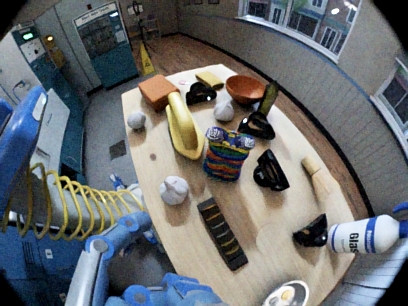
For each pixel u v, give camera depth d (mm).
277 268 160
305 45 1015
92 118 1643
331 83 983
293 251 172
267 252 179
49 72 758
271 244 186
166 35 3811
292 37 1100
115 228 71
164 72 2138
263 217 212
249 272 164
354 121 873
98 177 1183
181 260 181
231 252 163
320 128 1436
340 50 673
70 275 368
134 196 762
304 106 1560
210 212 208
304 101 1519
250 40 1768
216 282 159
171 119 280
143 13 2675
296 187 235
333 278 112
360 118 777
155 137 302
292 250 174
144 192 240
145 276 753
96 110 1731
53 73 829
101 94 1961
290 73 1498
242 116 330
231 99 364
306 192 227
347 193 980
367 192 815
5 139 58
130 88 1942
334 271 122
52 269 271
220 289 151
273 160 231
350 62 603
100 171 1217
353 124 900
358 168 951
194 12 2460
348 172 1112
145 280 733
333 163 1194
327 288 103
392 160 417
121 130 1481
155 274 770
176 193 202
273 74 1803
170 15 3137
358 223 109
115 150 1342
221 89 389
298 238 179
